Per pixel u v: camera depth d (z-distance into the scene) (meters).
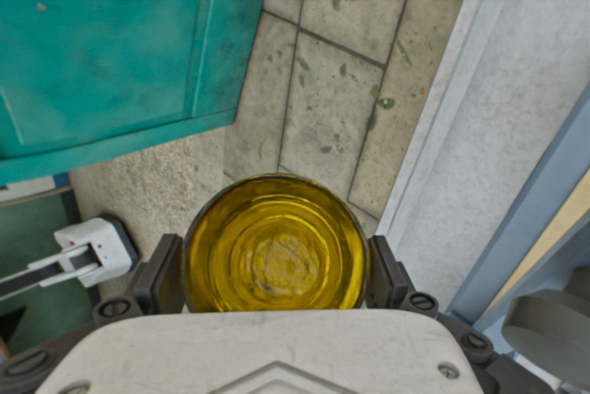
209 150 2.137
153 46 1.287
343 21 1.362
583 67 0.305
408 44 1.263
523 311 0.138
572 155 0.290
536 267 0.192
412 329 0.104
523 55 0.325
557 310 0.129
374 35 1.317
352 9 1.324
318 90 1.545
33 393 0.105
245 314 0.102
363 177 1.591
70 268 3.186
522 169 0.364
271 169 1.903
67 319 4.429
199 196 2.393
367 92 1.421
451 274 0.459
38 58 1.080
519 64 0.329
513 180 0.373
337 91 1.495
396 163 1.472
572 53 0.305
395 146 1.445
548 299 0.133
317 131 1.634
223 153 2.074
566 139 0.288
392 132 1.428
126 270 3.327
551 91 0.324
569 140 0.287
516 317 0.139
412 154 0.356
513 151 0.362
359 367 0.090
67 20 1.066
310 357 0.091
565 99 0.320
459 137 0.386
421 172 0.389
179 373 0.084
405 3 1.214
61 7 1.043
